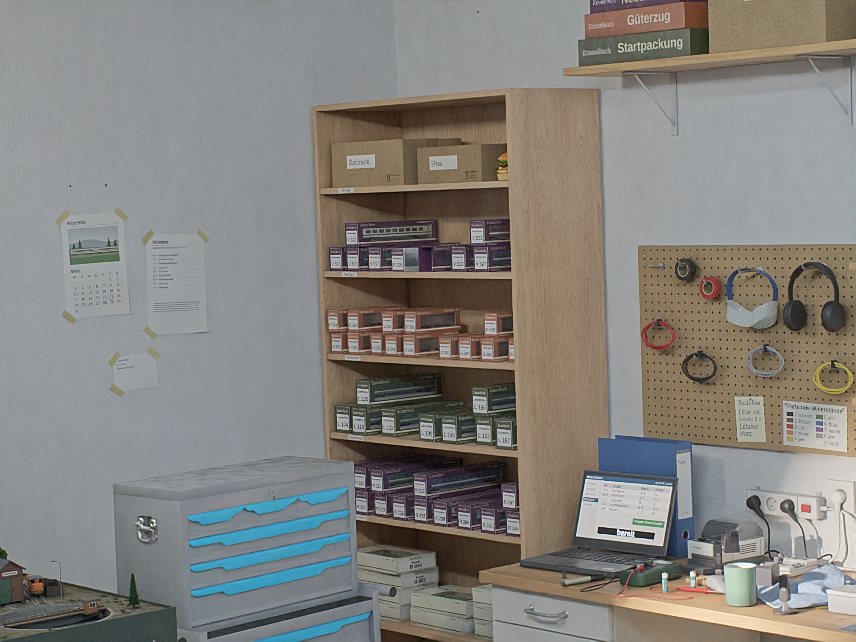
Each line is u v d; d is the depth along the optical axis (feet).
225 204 20.314
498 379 20.779
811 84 17.667
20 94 18.756
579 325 19.399
